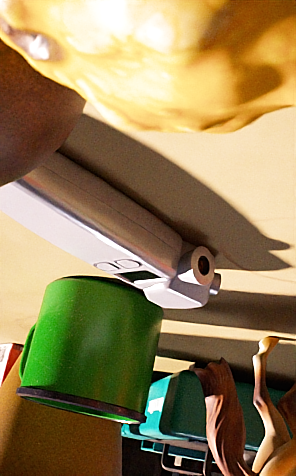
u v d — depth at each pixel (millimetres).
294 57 53
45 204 191
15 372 459
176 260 237
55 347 317
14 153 99
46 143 104
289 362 452
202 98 57
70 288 332
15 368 465
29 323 507
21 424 418
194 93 56
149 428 559
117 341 319
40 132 99
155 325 344
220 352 463
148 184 210
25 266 341
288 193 195
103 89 66
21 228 280
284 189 193
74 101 103
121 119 69
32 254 316
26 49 65
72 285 332
